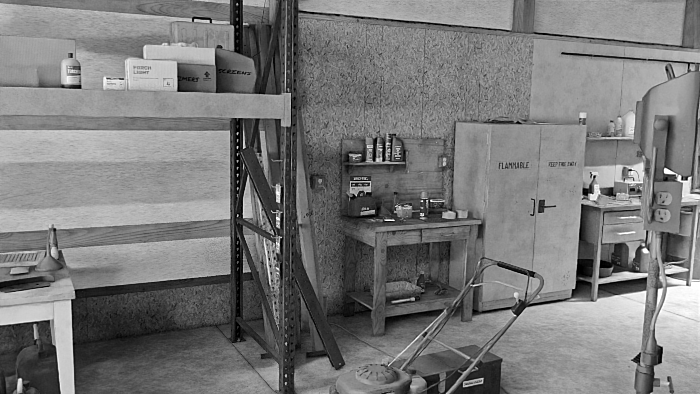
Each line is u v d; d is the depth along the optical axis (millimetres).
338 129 5377
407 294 5350
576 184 5975
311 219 4813
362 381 3049
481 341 5052
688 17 7262
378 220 5145
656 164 1458
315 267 4759
